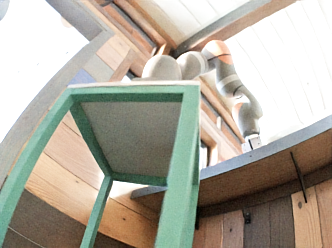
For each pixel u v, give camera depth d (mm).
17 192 328
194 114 416
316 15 1945
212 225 1026
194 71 995
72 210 904
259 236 804
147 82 518
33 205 751
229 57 1075
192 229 625
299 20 2084
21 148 807
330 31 2023
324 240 560
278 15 2127
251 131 970
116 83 531
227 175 909
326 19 1927
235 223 943
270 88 2916
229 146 2740
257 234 818
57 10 1517
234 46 2579
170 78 793
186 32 2635
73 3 1460
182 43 2671
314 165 785
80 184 1007
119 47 1743
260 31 2347
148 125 610
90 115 619
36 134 421
